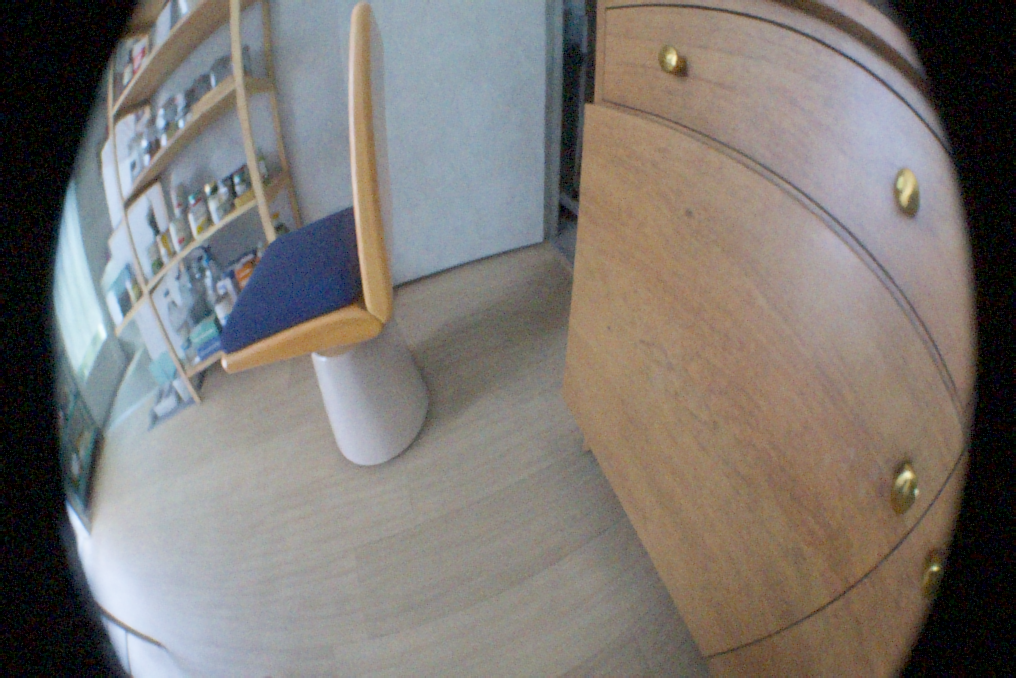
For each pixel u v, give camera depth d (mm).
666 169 259
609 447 505
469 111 1008
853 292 102
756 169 175
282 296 418
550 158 1303
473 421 826
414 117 934
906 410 54
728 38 146
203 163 636
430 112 950
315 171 985
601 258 412
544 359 973
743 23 125
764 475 206
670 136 239
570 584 547
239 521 550
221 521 529
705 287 251
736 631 233
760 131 158
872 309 86
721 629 261
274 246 536
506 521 646
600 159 353
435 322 1105
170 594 273
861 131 64
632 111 294
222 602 376
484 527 636
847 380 115
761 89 140
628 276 365
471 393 889
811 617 124
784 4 78
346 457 738
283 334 423
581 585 544
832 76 70
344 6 588
